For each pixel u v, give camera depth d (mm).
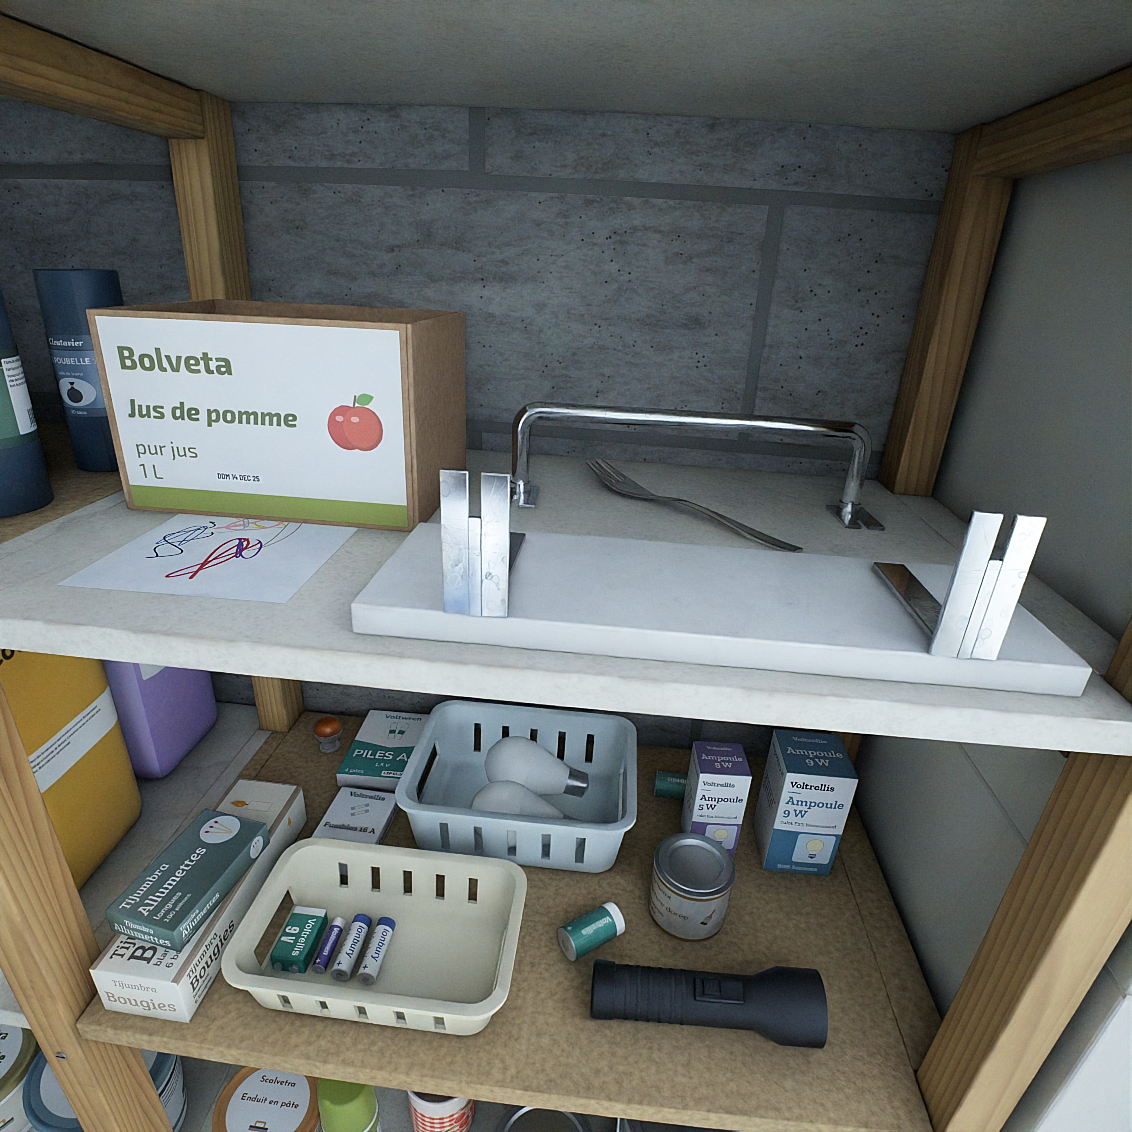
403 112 547
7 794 391
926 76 379
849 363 596
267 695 742
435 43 379
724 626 313
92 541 403
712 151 539
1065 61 333
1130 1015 340
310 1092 657
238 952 463
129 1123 520
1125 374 376
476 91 483
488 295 600
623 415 499
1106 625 377
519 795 607
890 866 624
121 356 410
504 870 543
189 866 504
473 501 507
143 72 446
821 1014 449
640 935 548
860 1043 474
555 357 617
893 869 617
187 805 648
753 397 617
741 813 602
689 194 555
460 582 303
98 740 549
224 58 422
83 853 539
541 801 618
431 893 555
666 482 580
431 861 547
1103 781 313
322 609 340
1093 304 407
